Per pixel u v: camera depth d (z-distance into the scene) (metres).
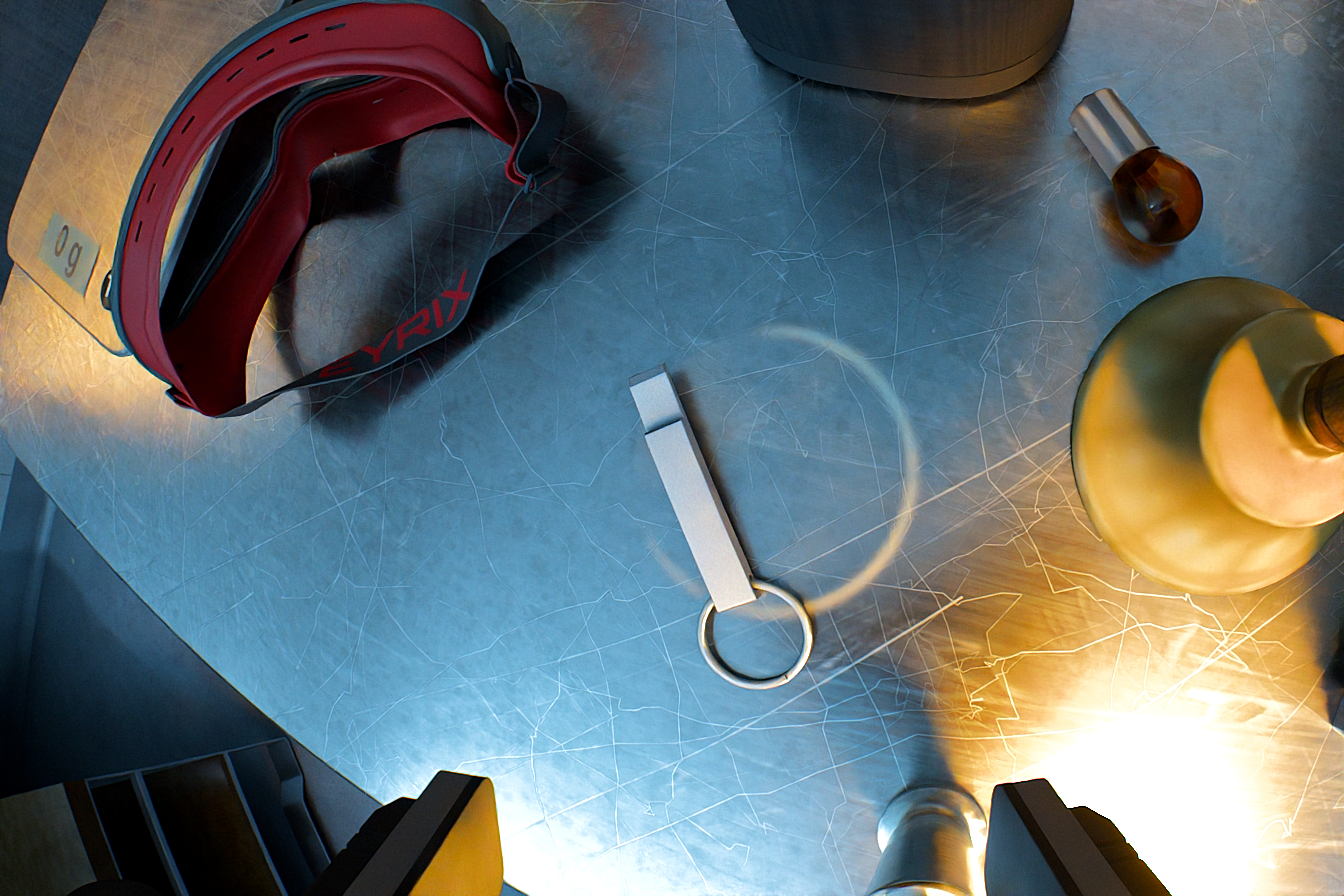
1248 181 0.206
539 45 0.266
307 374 0.243
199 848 0.759
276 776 0.939
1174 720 0.165
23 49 0.432
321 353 0.244
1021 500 0.192
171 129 0.199
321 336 0.247
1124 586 0.179
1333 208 0.198
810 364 0.214
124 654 1.055
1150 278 0.203
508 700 0.196
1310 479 0.129
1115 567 0.181
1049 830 0.077
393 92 0.267
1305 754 0.153
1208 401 0.143
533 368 0.228
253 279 0.248
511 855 0.179
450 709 0.198
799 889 0.166
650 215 0.237
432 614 0.209
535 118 0.227
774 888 0.167
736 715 0.186
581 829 0.180
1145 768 0.162
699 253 0.230
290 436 0.237
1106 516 0.180
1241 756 0.157
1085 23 0.231
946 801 0.166
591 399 0.222
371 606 0.212
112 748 0.993
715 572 0.193
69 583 1.127
